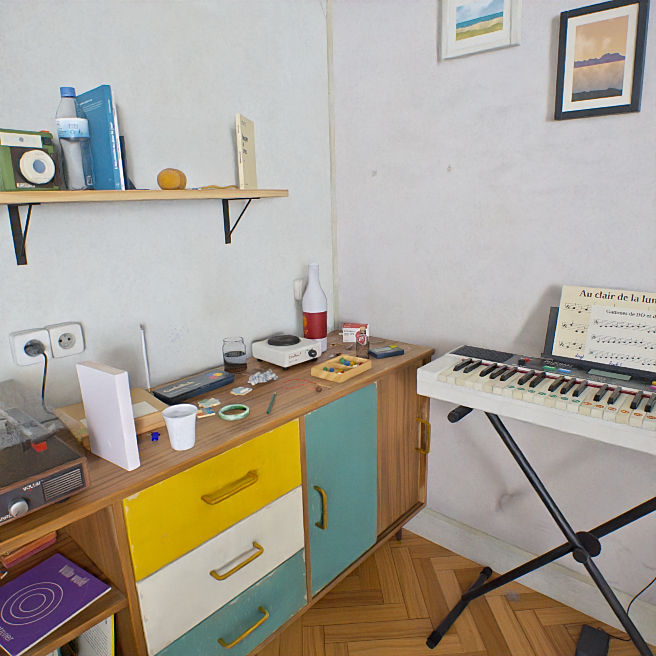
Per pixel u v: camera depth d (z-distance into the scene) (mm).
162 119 1250
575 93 1178
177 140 1290
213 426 1077
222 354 1507
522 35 1248
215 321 1470
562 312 1260
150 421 1058
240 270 1511
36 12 1002
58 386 1155
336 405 1276
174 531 944
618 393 1044
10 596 888
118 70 1148
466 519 1676
